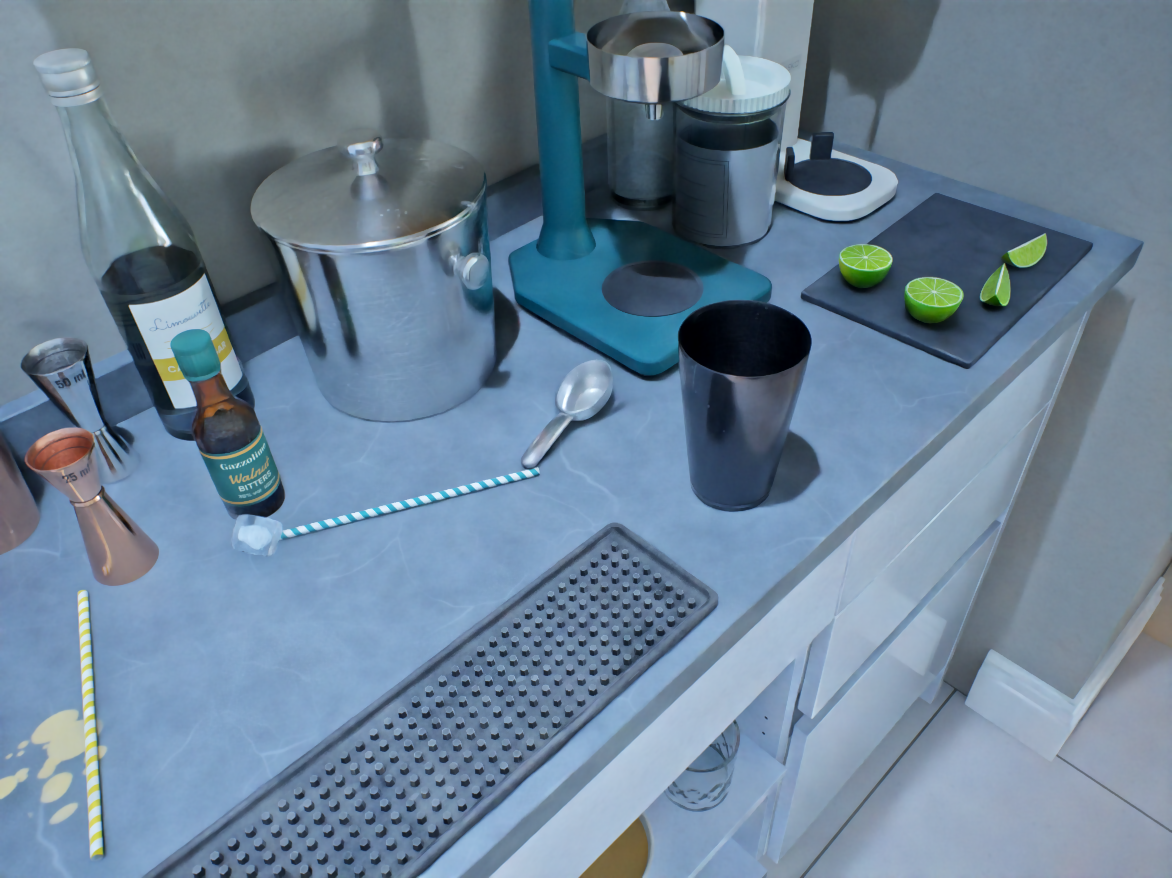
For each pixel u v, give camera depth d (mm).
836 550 746
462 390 747
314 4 729
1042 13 919
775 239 936
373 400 724
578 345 812
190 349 571
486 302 730
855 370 770
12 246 655
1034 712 1394
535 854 594
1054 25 916
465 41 845
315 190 661
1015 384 907
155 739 536
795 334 605
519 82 912
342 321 669
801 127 1197
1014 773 1412
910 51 1038
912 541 910
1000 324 797
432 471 698
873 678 1084
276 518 667
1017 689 1404
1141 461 1081
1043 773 1410
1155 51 864
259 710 548
